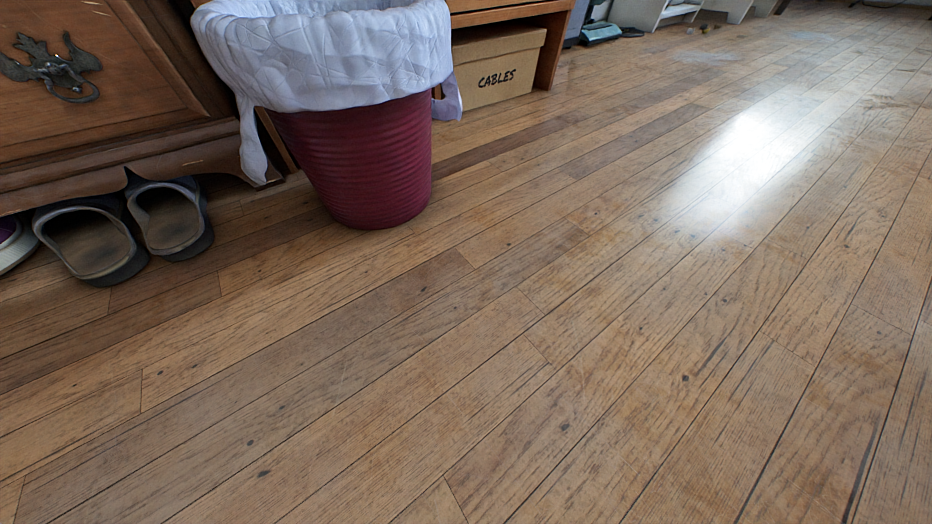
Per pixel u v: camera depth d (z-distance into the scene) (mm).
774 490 226
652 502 222
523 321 327
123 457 244
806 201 469
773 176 518
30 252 397
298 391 278
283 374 289
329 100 232
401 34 228
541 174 528
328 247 408
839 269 373
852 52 1048
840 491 225
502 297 349
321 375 288
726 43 1150
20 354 306
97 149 370
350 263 387
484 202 474
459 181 515
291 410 267
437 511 219
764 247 401
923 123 656
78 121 342
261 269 382
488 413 264
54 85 315
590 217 446
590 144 603
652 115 697
